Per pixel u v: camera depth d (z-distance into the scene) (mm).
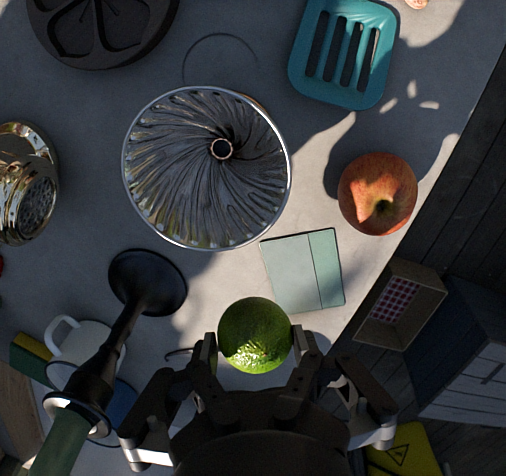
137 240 349
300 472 94
